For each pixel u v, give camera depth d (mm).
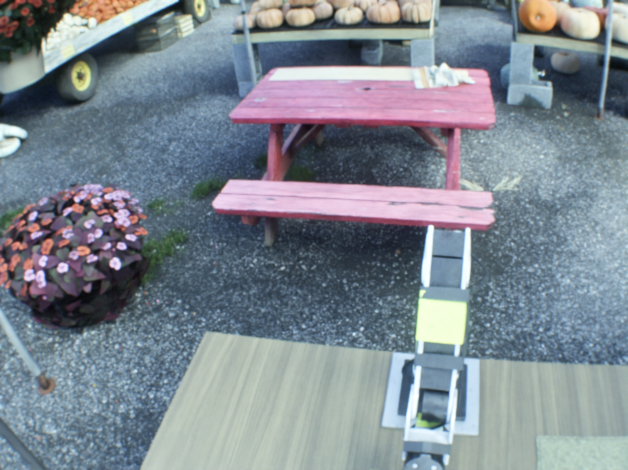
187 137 4323
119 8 5631
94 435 1999
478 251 2761
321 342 2348
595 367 1049
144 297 2702
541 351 2159
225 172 3730
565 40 3786
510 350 2193
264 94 3001
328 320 2456
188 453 985
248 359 1180
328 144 3940
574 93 4513
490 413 999
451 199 2518
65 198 2355
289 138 3318
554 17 3694
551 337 2220
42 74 1906
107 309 2550
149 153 4154
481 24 6724
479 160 3559
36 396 2175
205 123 4514
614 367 1040
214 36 7305
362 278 2674
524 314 2355
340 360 1155
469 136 3871
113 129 4713
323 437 997
